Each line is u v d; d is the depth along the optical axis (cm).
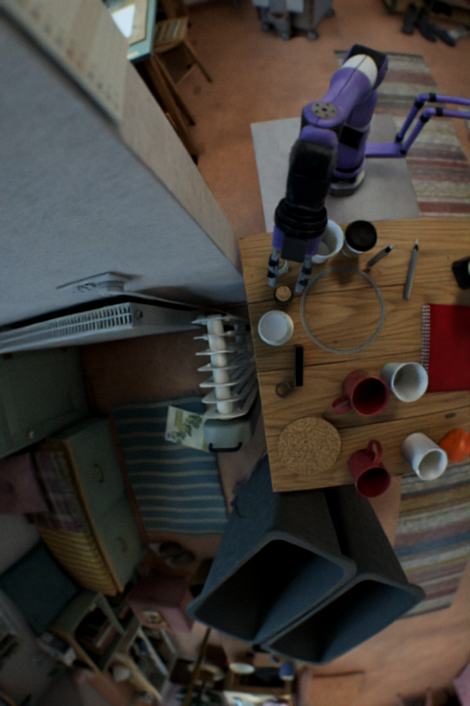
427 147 114.4
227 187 133.8
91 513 120.7
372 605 64.9
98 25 9.0
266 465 113.8
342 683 158.4
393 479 136.5
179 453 151.6
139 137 18.0
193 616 62.6
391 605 58.7
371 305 58.8
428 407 58.9
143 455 155.4
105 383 155.0
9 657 60.0
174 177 26.0
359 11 103.8
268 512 70.3
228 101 127.7
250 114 127.1
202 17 120.2
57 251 32.9
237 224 135.3
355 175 59.9
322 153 23.2
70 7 6.4
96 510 126.4
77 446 123.3
